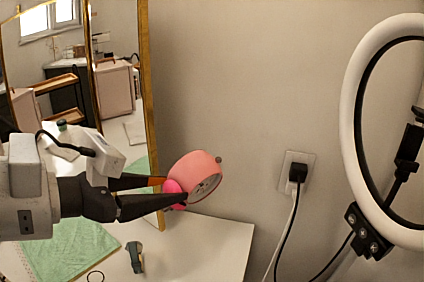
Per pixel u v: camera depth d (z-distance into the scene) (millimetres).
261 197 602
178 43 472
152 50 495
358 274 485
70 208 247
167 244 596
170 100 543
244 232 628
